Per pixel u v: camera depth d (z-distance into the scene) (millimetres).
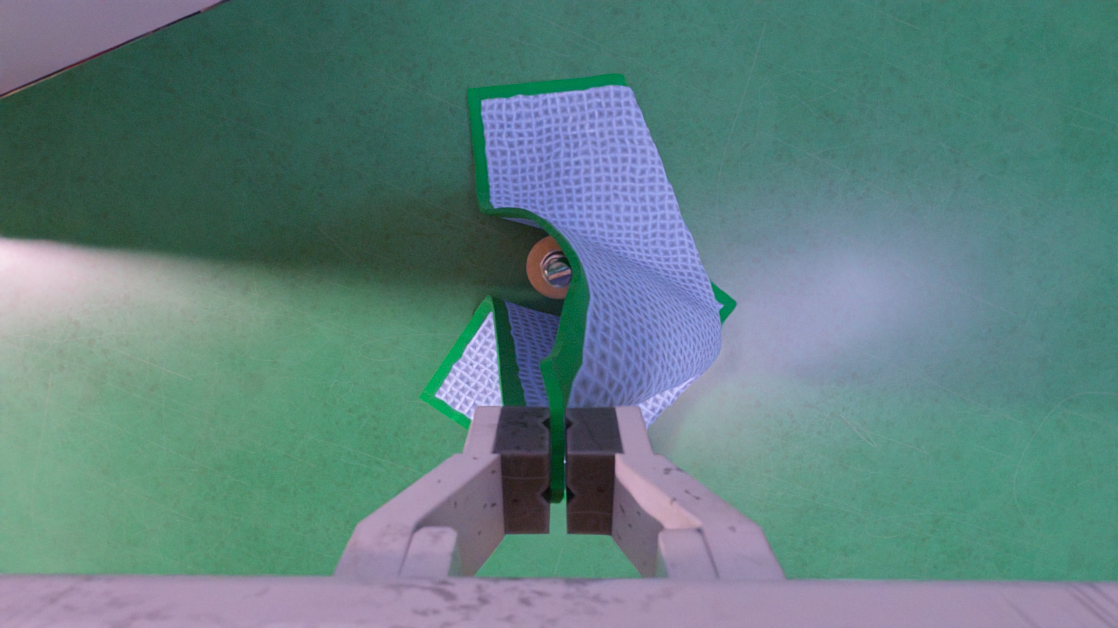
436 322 317
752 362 318
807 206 306
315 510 333
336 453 328
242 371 322
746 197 306
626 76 298
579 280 129
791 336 316
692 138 302
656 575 65
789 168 304
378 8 295
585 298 130
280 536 335
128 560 338
